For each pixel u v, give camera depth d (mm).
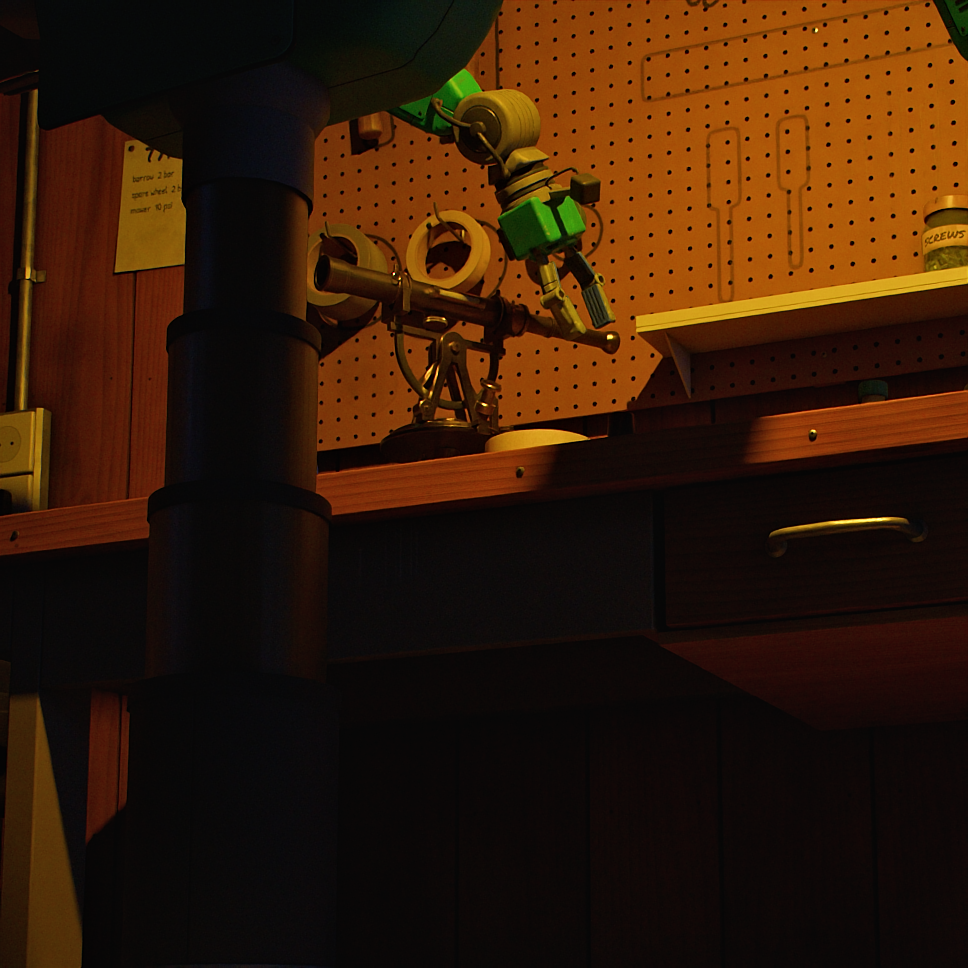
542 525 1982
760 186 2568
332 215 2784
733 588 1900
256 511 1615
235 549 1605
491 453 1957
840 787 2434
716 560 1910
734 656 1984
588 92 2677
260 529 1613
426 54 1709
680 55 2638
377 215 2759
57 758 2175
